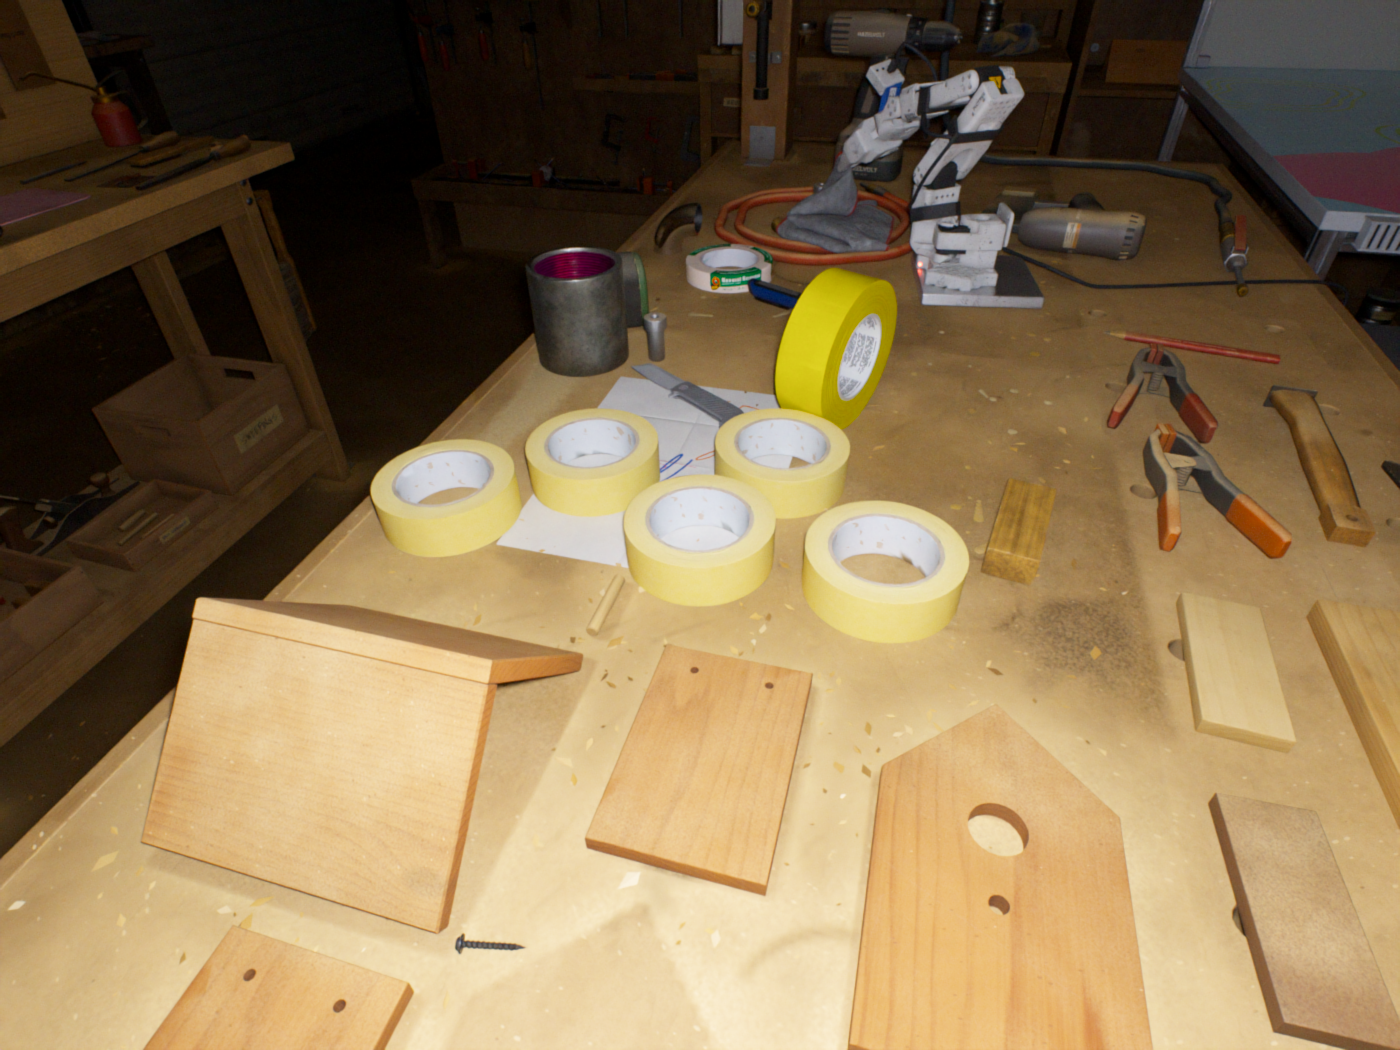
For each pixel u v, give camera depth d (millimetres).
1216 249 1131
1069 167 1473
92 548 1683
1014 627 563
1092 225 1081
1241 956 388
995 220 981
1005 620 568
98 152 1723
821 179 1446
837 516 605
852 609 544
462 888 423
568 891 420
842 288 690
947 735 477
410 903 400
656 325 862
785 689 507
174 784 437
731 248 1105
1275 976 369
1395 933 395
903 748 486
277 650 434
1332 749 479
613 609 586
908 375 857
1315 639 548
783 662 542
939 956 379
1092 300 1001
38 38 1673
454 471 699
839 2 2621
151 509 1854
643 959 393
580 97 3147
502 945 395
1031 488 647
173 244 1609
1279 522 648
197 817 432
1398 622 533
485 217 3598
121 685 1667
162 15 3944
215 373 2066
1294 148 1479
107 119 1723
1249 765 471
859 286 689
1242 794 456
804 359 692
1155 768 471
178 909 417
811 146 1634
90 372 2798
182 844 432
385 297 3273
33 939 406
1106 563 614
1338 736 486
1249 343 900
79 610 1570
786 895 416
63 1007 381
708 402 801
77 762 1518
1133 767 472
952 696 516
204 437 1796
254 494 1922
